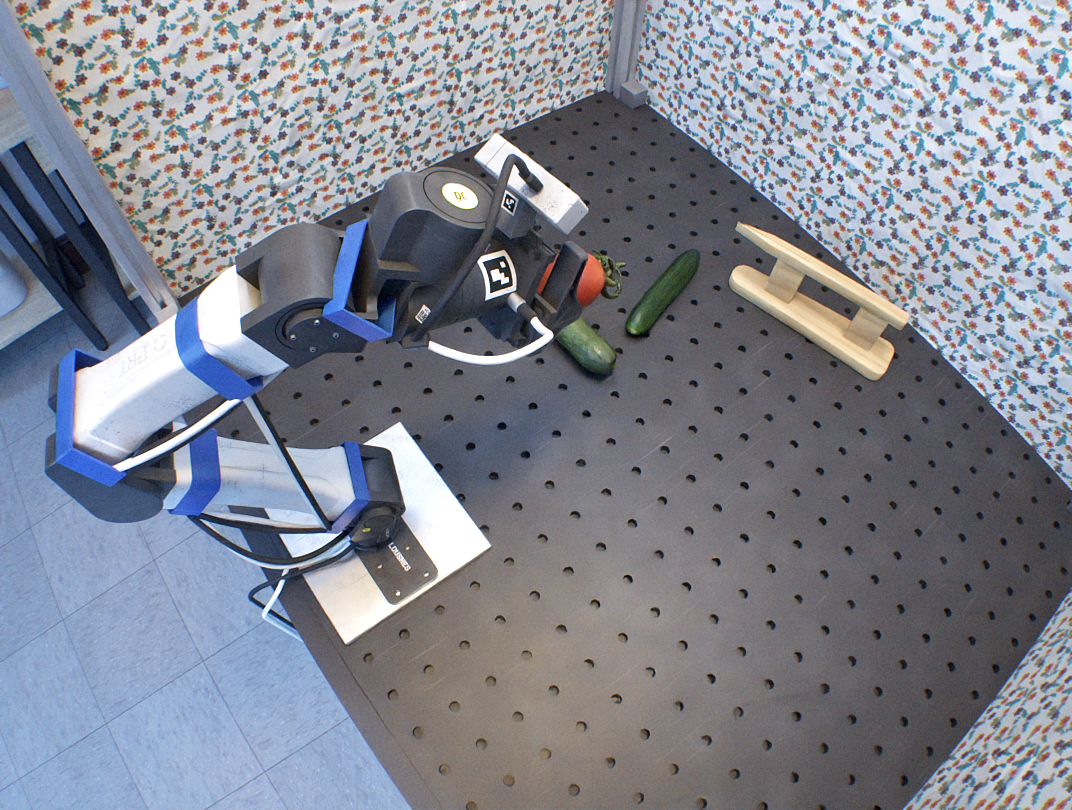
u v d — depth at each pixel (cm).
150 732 136.6
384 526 71.4
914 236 90.7
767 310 99.5
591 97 124.5
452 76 101.3
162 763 133.4
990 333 87.5
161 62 70.0
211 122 80.9
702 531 83.2
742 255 105.6
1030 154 68.5
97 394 42.9
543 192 45.3
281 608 153.3
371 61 89.9
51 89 60.4
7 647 142.8
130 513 51.1
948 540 82.8
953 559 81.5
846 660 75.3
